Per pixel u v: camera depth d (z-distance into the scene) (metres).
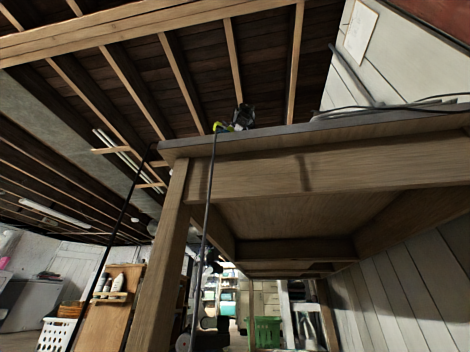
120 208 3.142
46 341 1.962
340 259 0.905
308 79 1.458
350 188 0.335
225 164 0.420
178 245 0.352
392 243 0.649
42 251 4.405
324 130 0.376
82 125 1.767
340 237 0.994
